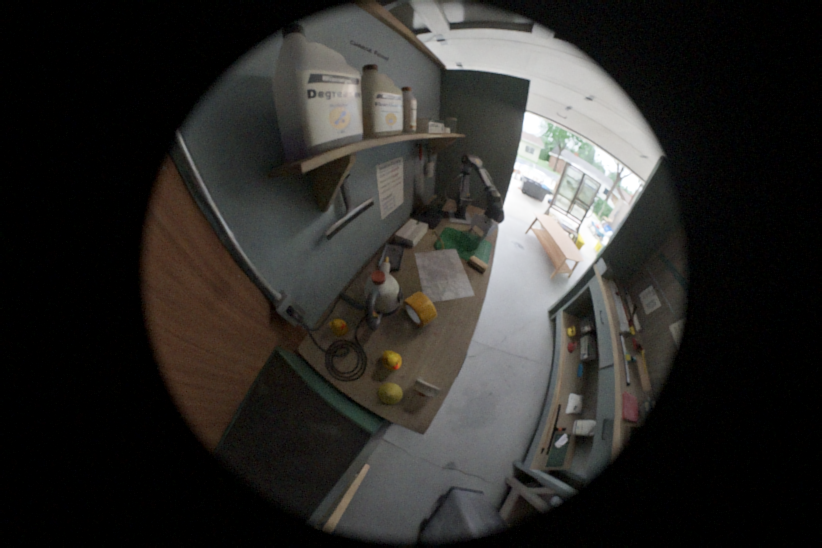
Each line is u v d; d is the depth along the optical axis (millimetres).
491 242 909
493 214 714
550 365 1076
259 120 122
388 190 724
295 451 164
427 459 642
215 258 161
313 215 420
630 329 359
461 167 799
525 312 1517
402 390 438
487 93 499
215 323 167
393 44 181
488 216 748
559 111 704
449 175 1111
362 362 489
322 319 589
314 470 138
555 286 1730
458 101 627
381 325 592
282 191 285
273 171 201
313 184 360
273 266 340
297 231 387
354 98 183
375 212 714
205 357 123
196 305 117
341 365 479
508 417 828
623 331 373
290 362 363
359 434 255
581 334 1003
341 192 458
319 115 152
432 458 647
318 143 190
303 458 156
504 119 593
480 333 1404
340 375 448
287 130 152
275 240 323
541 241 2107
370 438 269
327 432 240
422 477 513
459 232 948
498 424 802
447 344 547
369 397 413
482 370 1171
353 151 236
